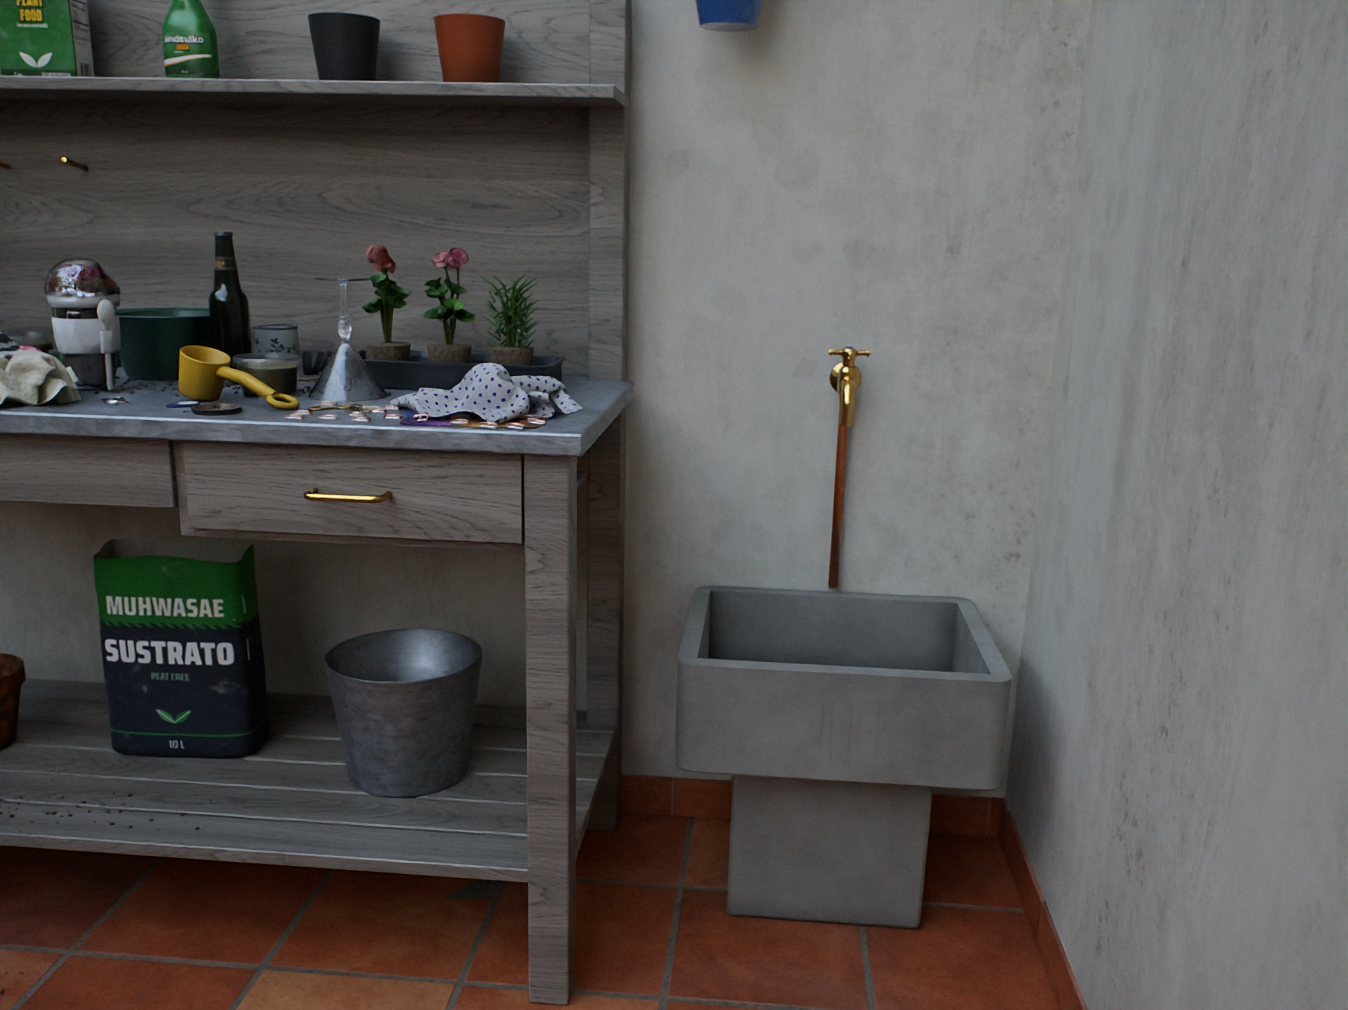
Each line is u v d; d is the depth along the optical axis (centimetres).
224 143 198.8
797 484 209.4
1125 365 158.2
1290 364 107.4
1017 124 190.2
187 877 203.8
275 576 223.8
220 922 191.1
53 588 228.9
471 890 201.9
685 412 207.9
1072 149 190.4
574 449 147.8
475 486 152.4
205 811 181.3
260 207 201.1
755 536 212.7
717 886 204.5
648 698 223.1
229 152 199.1
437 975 178.8
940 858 215.3
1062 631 184.9
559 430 149.5
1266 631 109.9
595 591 209.7
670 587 216.8
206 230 203.0
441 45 180.3
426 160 196.4
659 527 214.0
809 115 192.9
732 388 206.0
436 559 219.7
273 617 226.1
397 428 149.4
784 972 181.2
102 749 201.9
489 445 148.7
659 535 214.4
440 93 177.2
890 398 203.8
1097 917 159.0
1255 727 111.3
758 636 213.3
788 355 203.5
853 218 196.5
